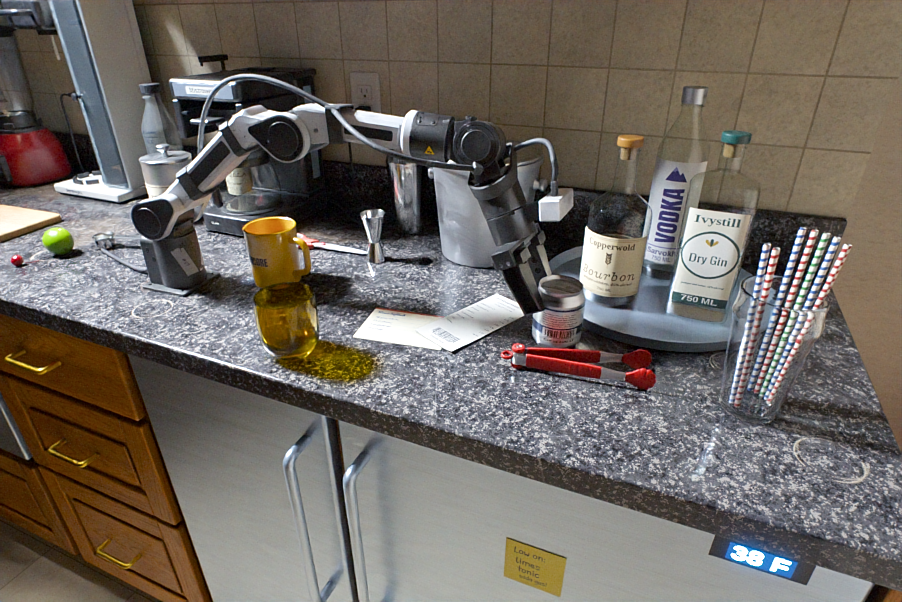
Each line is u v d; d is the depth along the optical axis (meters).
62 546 1.373
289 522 0.870
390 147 0.701
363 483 0.750
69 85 1.486
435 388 0.662
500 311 0.826
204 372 0.736
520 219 0.683
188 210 0.868
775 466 0.543
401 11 1.035
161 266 0.878
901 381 0.974
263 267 0.876
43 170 1.440
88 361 0.896
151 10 1.266
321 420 0.719
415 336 0.765
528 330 0.779
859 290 0.937
